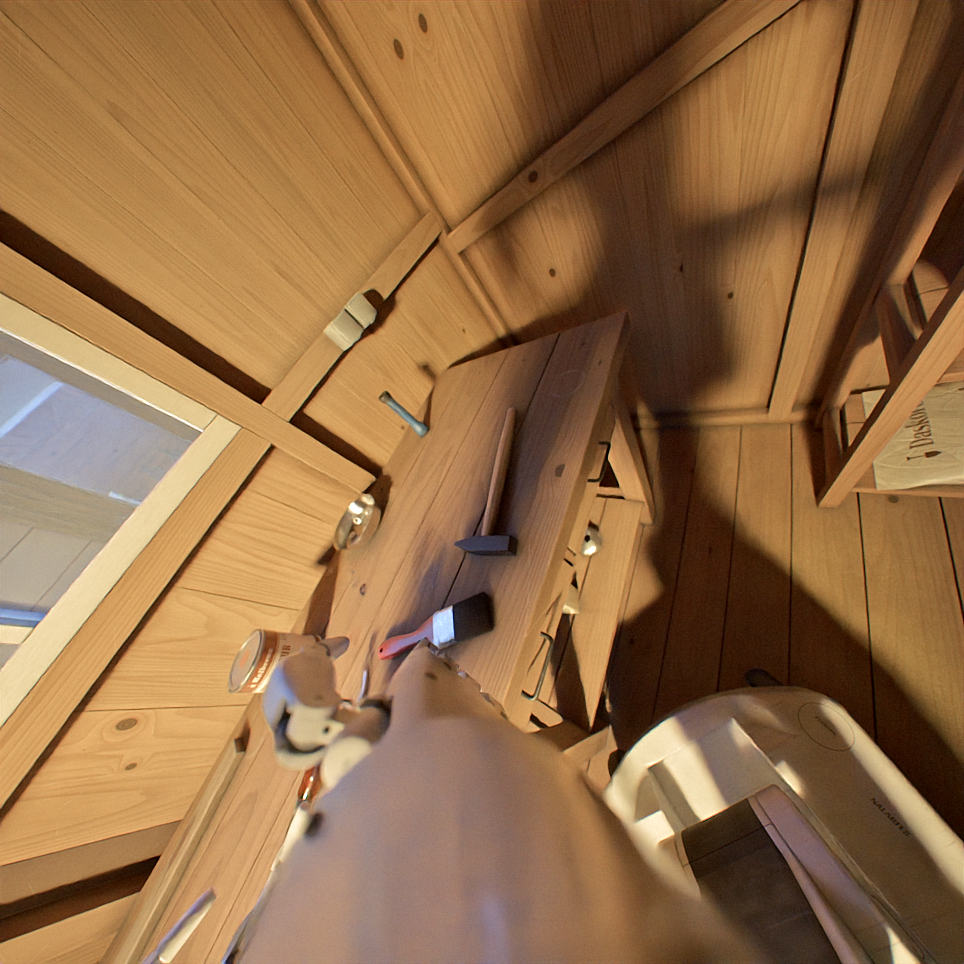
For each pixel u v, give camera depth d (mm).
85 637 425
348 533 694
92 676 433
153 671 510
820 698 456
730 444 1081
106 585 445
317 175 643
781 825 301
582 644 845
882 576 695
